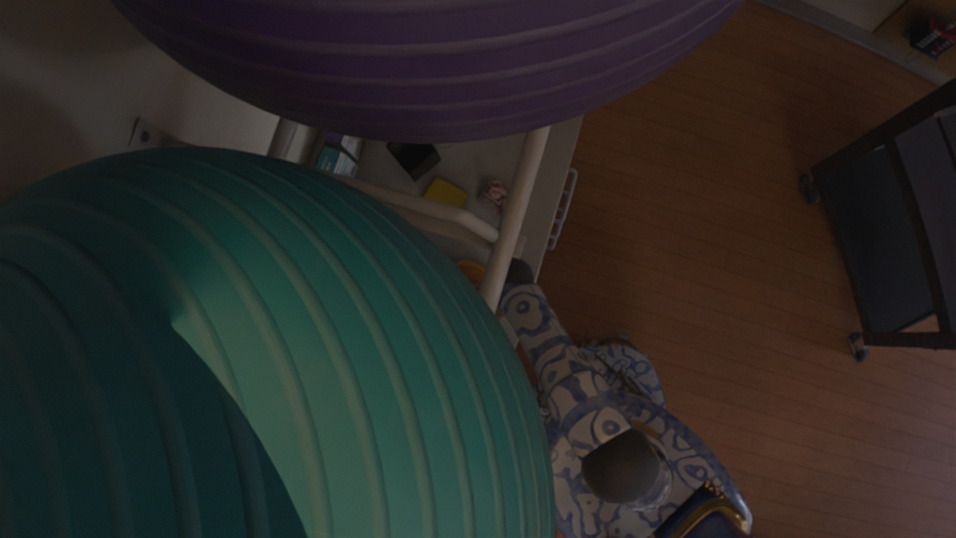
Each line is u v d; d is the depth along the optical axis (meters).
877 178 1.782
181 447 0.206
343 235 0.313
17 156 0.504
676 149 2.067
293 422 0.230
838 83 2.009
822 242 1.976
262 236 0.279
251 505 0.209
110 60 0.597
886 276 1.753
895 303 1.741
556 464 1.163
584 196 2.093
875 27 1.859
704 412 1.983
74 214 0.260
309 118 0.403
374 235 0.334
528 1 0.273
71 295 0.224
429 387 0.282
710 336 2.002
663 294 2.033
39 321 0.214
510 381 0.352
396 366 0.274
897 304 1.739
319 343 0.254
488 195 1.181
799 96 2.025
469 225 0.597
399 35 0.288
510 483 0.304
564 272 2.080
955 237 1.293
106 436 0.198
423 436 0.265
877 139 1.401
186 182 0.295
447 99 0.348
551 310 0.808
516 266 0.860
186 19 0.302
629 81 0.384
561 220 1.361
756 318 1.986
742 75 2.058
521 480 0.316
